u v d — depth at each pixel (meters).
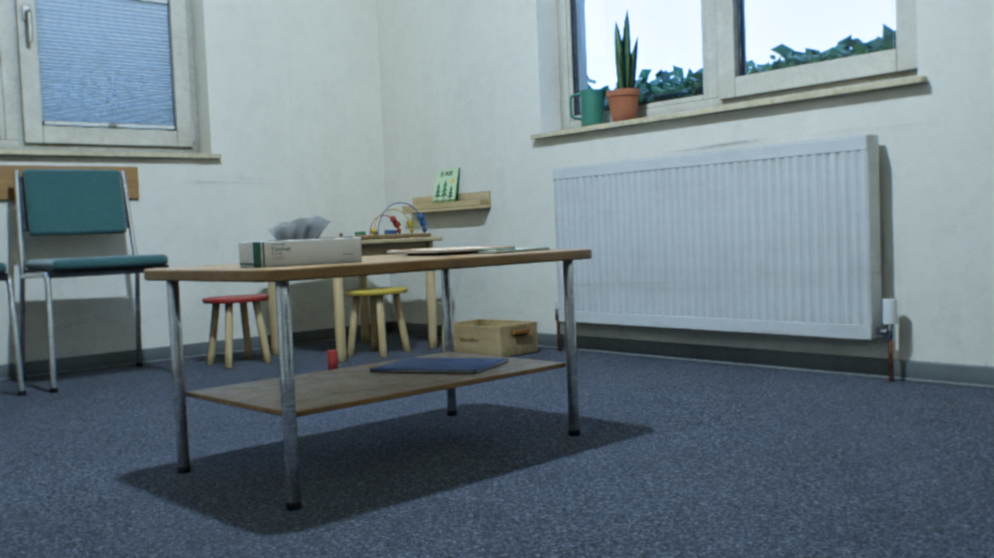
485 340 3.930
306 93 4.760
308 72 4.766
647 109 3.854
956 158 2.830
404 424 2.618
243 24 4.538
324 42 4.822
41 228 3.792
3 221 3.874
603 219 3.780
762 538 1.553
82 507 1.908
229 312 3.957
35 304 3.956
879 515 1.646
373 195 5.023
